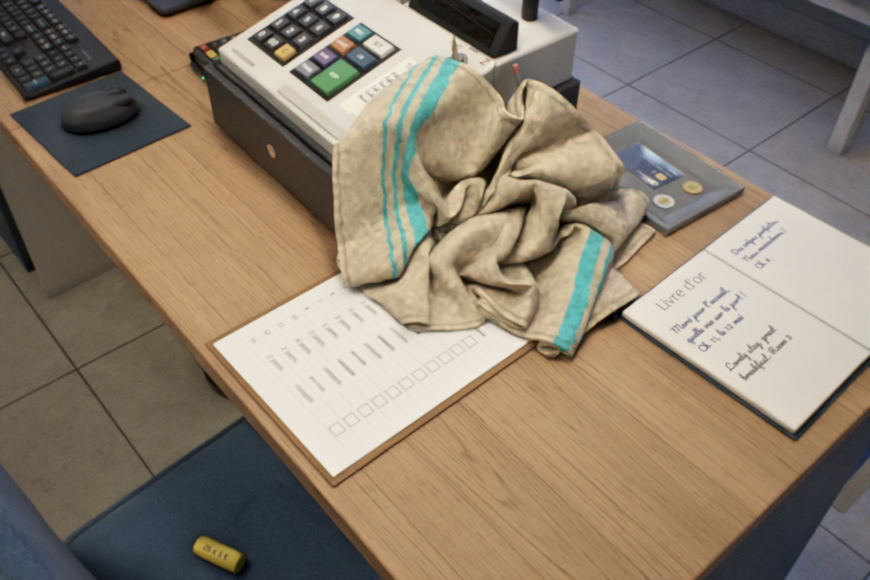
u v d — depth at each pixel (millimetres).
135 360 1872
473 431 830
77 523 1592
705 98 2650
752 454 816
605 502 777
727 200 1087
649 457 812
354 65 1033
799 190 2333
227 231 1030
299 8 1111
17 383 1822
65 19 1351
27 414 1765
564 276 938
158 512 1092
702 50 2857
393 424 828
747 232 1026
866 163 2425
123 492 1640
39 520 857
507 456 810
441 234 981
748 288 959
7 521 608
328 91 1006
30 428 1741
